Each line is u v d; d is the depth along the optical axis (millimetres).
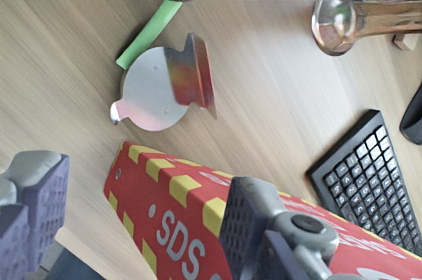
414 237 562
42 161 86
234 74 357
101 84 297
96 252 327
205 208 178
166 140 336
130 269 348
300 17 381
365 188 473
